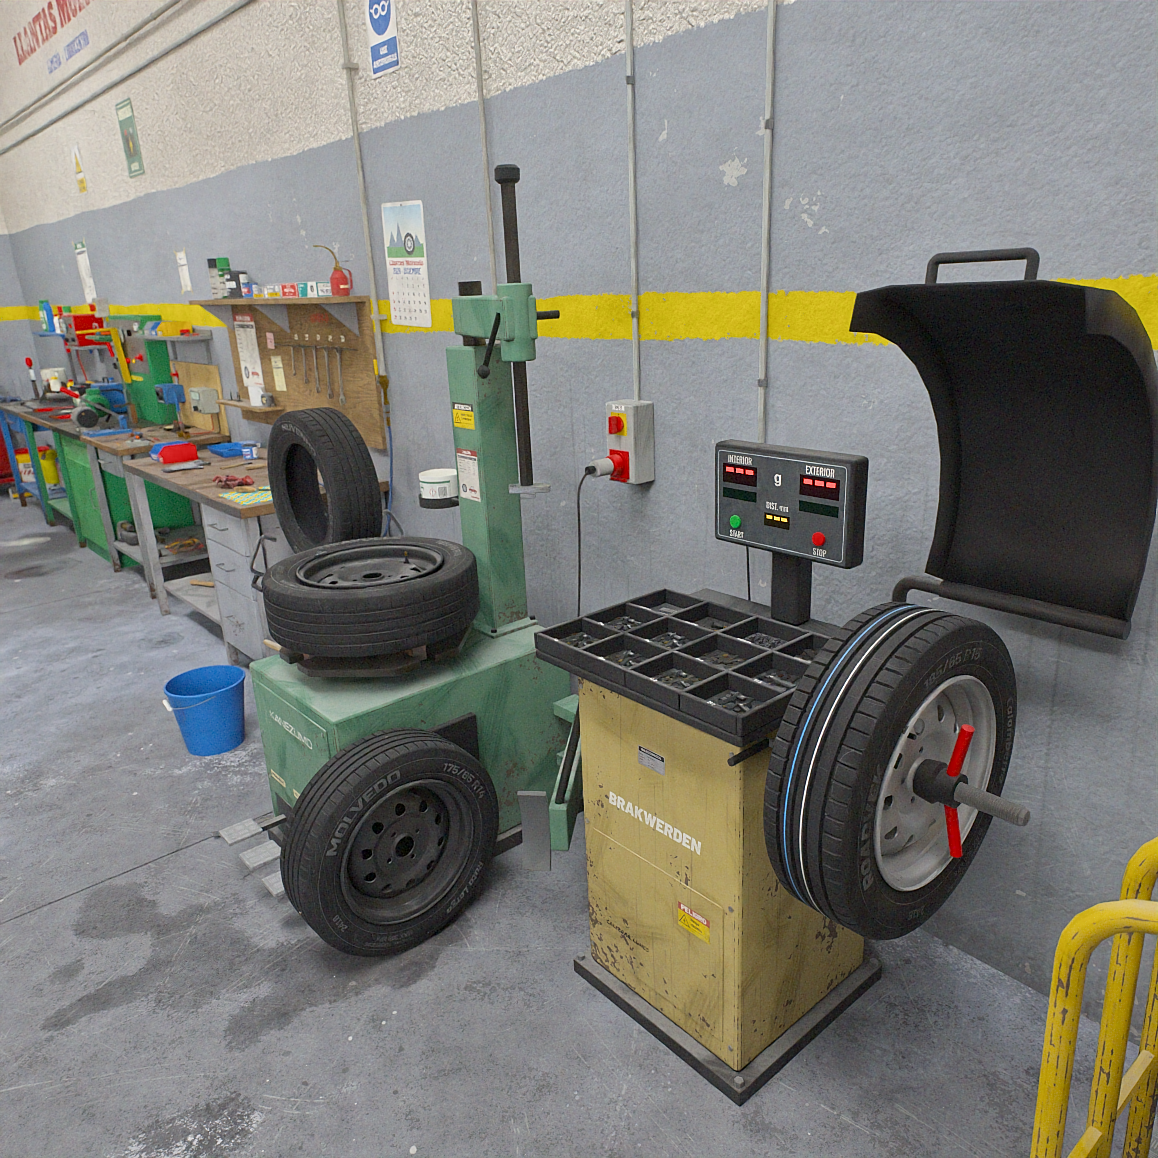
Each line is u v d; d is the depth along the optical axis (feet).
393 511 13.470
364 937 7.560
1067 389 5.498
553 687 9.287
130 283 20.123
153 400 19.526
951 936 7.722
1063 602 5.916
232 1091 6.669
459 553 8.766
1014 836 7.057
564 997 7.357
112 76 17.845
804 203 7.131
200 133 15.417
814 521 6.439
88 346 21.962
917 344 5.635
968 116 6.079
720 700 5.722
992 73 5.913
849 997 7.106
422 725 8.305
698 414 8.470
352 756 7.504
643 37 7.943
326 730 7.828
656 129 8.065
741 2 7.150
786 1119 6.244
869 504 7.317
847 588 7.669
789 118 7.063
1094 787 6.497
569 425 9.924
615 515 9.698
